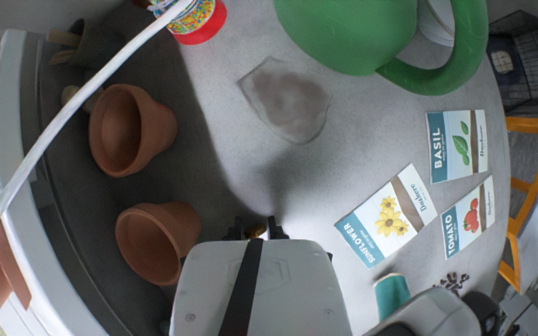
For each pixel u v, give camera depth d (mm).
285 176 232
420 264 225
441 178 198
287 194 235
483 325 131
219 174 244
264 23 201
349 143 214
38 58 154
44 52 157
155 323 253
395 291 194
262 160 233
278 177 233
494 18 418
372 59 139
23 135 145
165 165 254
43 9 110
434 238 215
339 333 76
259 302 96
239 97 223
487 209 188
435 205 208
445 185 201
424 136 196
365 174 217
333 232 236
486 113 168
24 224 55
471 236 200
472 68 63
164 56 226
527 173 785
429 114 187
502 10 286
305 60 204
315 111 213
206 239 265
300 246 149
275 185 236
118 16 223
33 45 139
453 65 73
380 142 208
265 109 221
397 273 215
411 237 218
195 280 113
